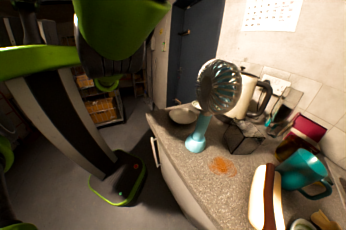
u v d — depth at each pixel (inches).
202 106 6.05
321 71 5.62
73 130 12.30
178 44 45.26
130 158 29.59
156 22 2.24
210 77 4.81
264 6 8.54
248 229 2.68
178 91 62.04
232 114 12.35
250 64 16.14
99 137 19.32
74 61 7.74
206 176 6.24
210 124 12.73
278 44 10.04
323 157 5.82
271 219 2.14
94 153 17.75
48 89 7.14
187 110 14.39
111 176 22.17
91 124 16.62
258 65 14.72
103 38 2.03
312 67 6.64
